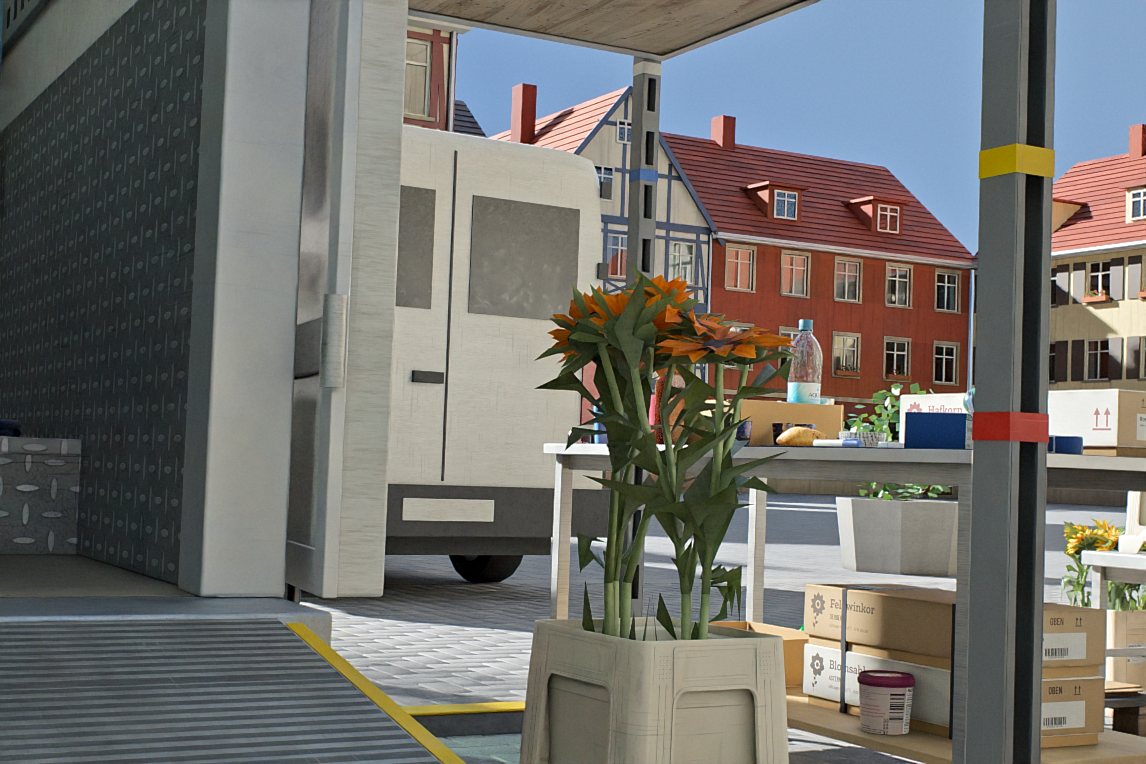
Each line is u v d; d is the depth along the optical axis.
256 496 1.414
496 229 8.466
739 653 1.840
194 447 1.429
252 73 1.423
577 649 1.874
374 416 1.408
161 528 1.553
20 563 1.707
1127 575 4.823
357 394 1.404
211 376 1.399
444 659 5.877
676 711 1.807
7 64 2.544
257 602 1.370
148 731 0.957
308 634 1.204
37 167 2.242
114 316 1.779
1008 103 0.964
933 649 3.185
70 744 0.921
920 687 3.211
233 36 1.415
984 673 0.954
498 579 9.606
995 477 0.955
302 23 1.446
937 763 2.927
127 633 1.152
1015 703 0.970
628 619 1.995
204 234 1.440
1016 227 0.955
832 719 3.324
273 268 1.427
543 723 1.984
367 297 1.410
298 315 1.556
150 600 1.353
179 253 1.553
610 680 1.808
